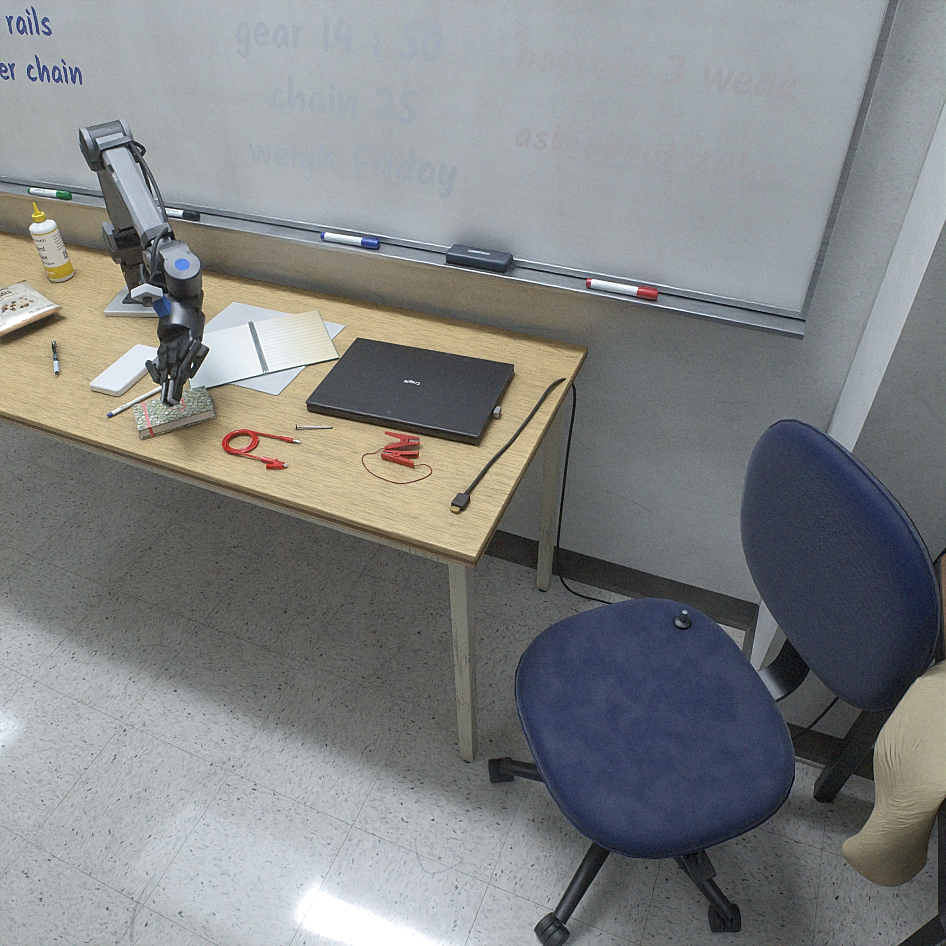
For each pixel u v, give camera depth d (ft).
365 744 5.553
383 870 4.889
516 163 4.423
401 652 6.141
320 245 5.109
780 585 4.024
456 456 4.231
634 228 4.399
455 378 4.646
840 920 4.585
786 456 3.562
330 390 4.578
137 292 3.973
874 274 4.071
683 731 3.975
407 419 4.360
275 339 5.104
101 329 5.296
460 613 4.219
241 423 4.480
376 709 5.765
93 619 6.414
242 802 5.234
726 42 3.601
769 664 4.452
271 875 4.868
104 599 6.573
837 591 3.496
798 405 4.765
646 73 3.835
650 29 3.695
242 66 4.688
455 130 4.435
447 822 5.119
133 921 4.652
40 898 4.745
